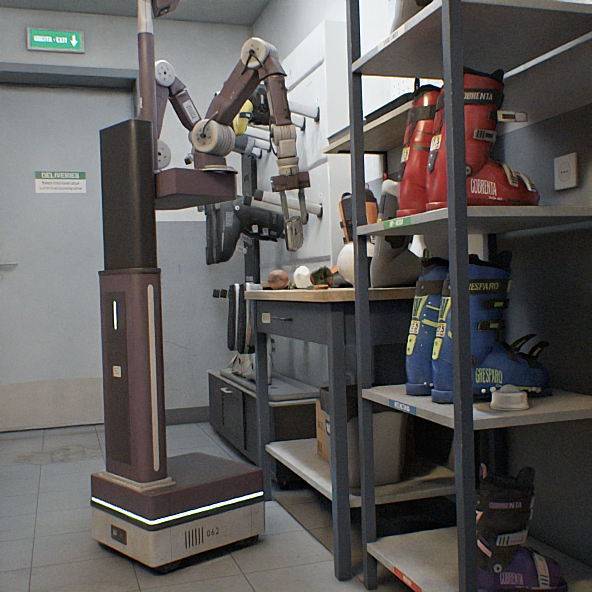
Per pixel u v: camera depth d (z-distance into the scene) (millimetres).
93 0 4273
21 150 4592
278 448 2856
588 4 1643
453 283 1556
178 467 2511
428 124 1898
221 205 3435
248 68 2249
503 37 1788
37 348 4622
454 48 1541
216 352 4719
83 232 4705
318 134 3226
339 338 2128
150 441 2259
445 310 1774
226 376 3958
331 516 2721
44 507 2954
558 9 1619
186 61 4659
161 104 2626
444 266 1888
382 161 2962
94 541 2535
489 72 2090
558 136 1926
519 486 1651
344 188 3150
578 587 1720
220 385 4003
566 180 1889
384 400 1912
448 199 1564
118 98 4769
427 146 1896
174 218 4638
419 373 1886
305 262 3449
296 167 2225
